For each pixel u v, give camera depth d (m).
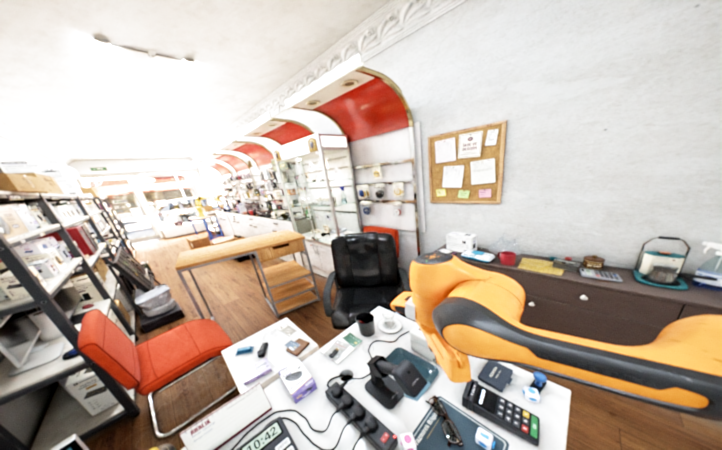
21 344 1.125
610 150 1.146
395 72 1.758
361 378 0.784
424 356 0.849
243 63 1.988
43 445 1.157
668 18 0.914
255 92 2.631
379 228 2.388
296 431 0.647
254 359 1.233
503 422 0.592
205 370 1.630
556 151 1.286
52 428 1.241
